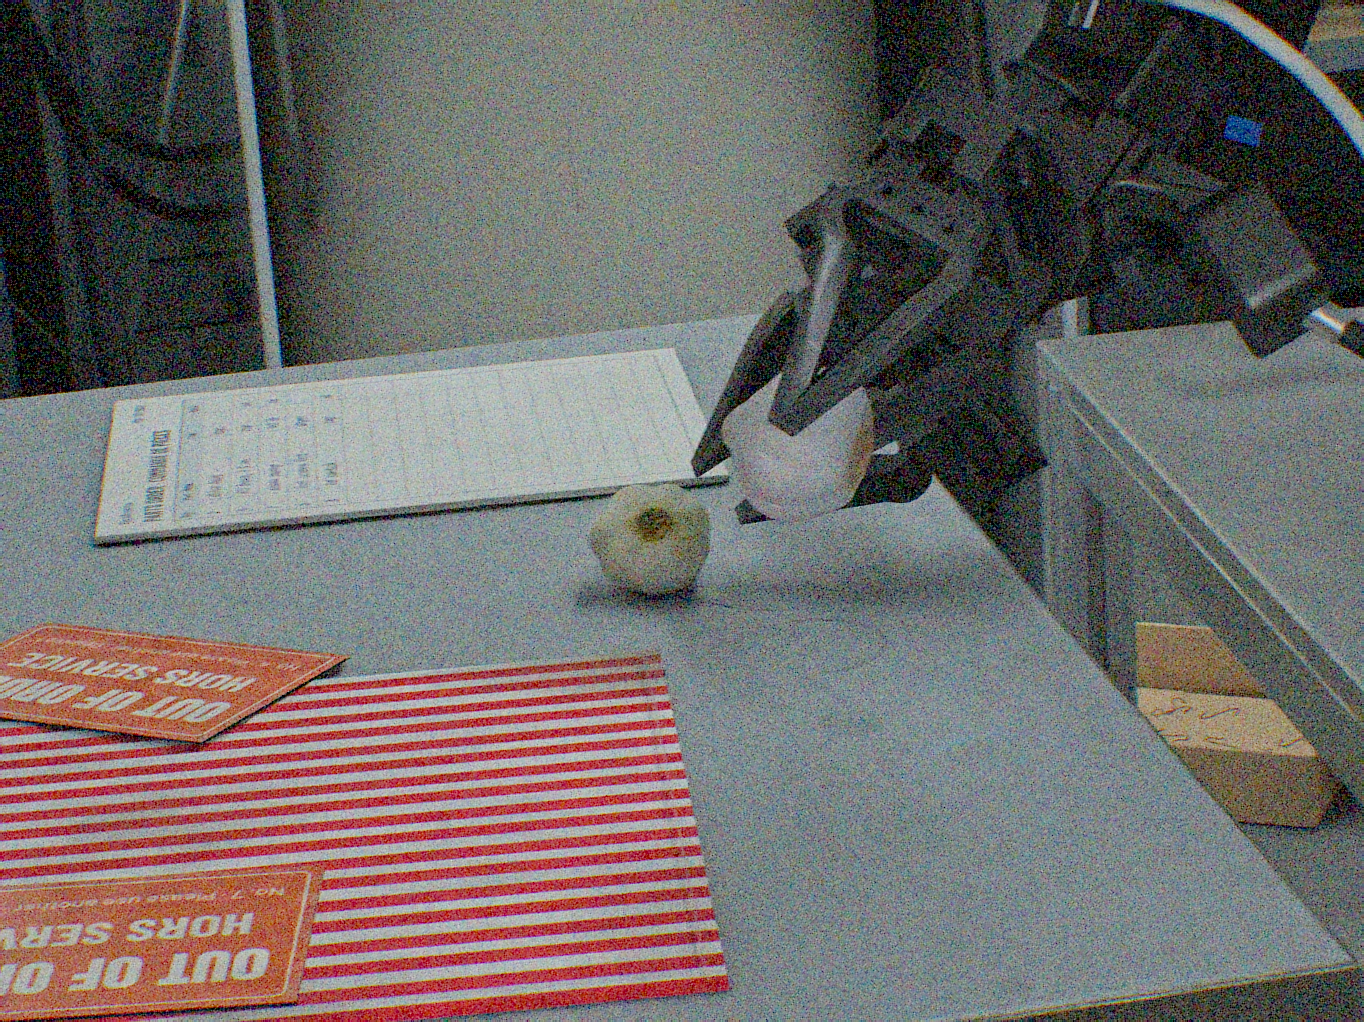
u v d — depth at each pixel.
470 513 1.496
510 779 1.199
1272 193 4.777
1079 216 1.091
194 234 4.512
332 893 1.118
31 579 1.450
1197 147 1.316
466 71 2.679
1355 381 1.700
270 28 2.647
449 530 1.475
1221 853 1.111
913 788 1.178
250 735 1.254
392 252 2.757
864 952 1.060
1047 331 2.794
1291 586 1.430
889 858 1.125
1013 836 1.135
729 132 2.727
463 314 2.748
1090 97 1.103
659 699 1.262
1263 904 1.074
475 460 1.552
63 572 1.456
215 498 1.523
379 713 1.267
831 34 2.788
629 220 2.716
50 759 1.245
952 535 1.426
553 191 2.702
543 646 1.333
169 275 4.522
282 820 1.178
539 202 2.706
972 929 1.070
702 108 2.709
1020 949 1.055
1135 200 1.106
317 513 1.492
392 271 2.763
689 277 2.745
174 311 4.538
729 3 2.698
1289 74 1.344
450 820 1.168
